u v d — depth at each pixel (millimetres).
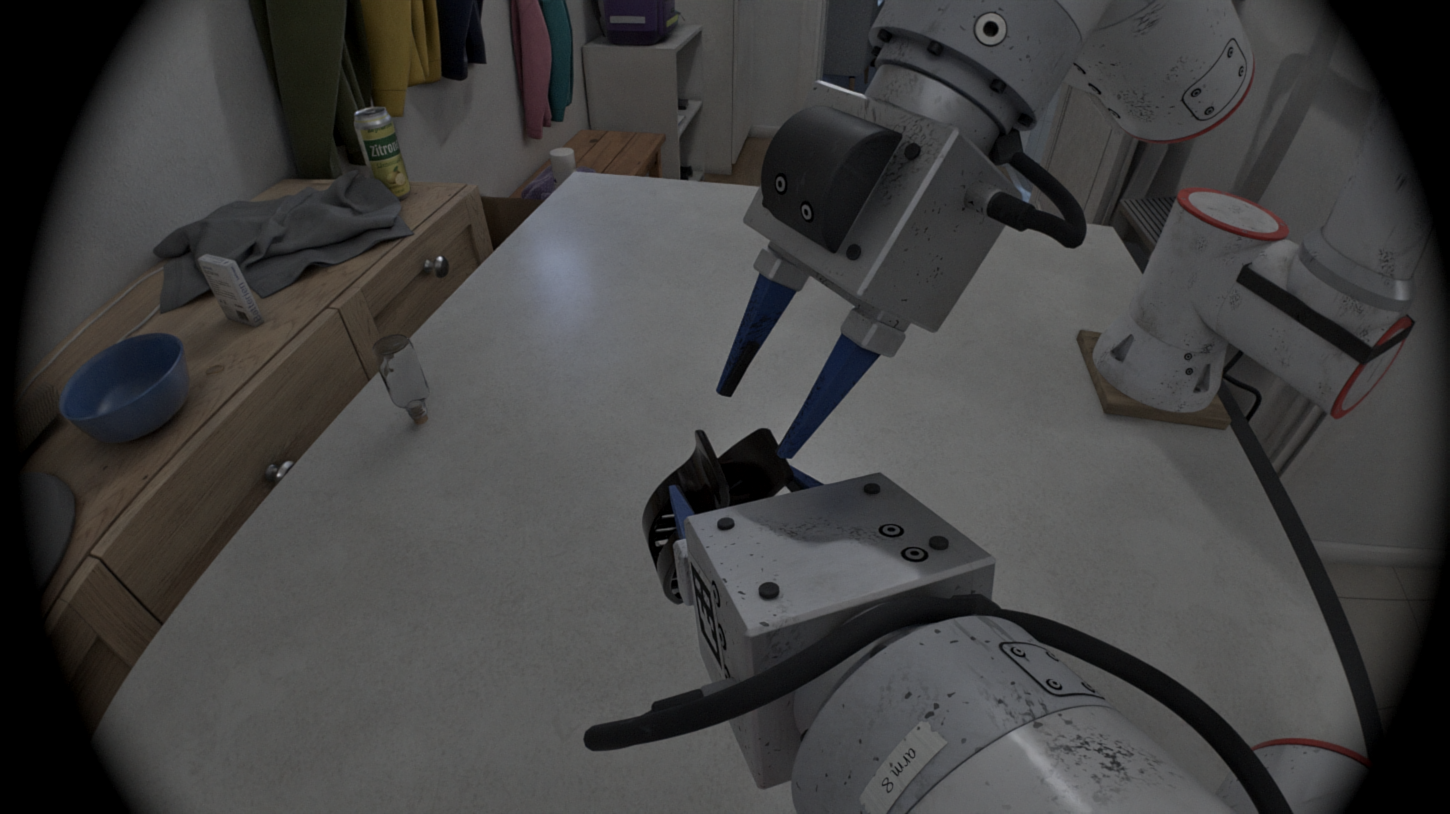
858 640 152
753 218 278
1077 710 122
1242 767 127
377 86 1250
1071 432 674
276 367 676
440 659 469
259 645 467
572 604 509
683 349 774
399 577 523
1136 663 155
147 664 444
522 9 1810
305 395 727
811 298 868
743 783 411
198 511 586
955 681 133
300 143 1065
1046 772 108
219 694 434
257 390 652
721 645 199
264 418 666
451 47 1463
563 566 537
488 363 746
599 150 2307
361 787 395
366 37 1143
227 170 985
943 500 600
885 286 238
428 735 426
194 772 387
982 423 682
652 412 686
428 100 1526
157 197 858
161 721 411
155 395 555
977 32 210
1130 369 687
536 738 429
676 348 775
